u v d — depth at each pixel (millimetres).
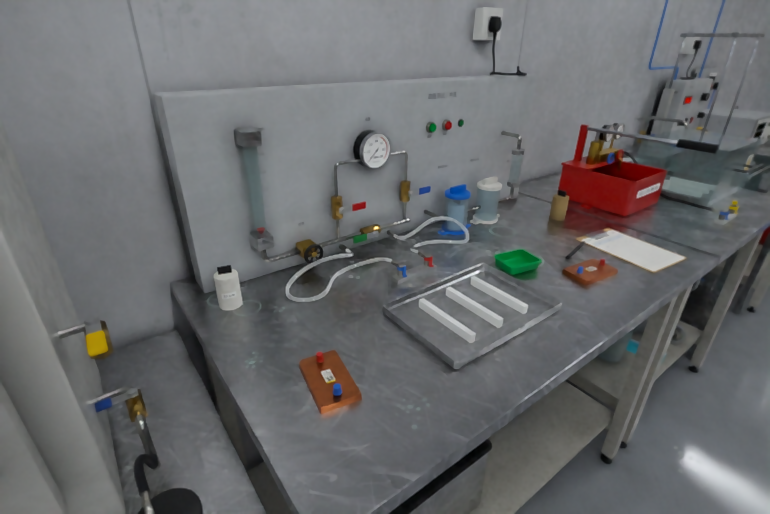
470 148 1286
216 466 701
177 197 886
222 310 882
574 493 1411
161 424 777
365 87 989
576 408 1484
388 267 1056
